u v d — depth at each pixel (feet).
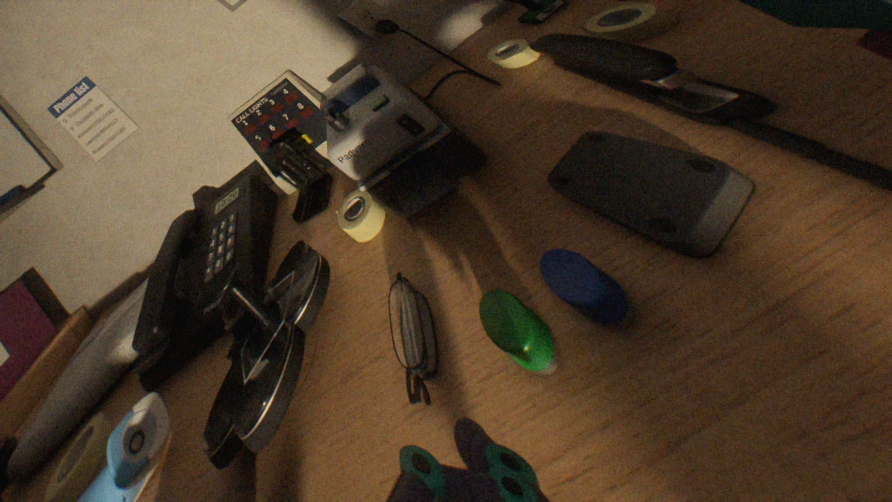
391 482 0.450
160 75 2.082
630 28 0.847
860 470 0.267
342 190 1.226
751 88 0.568
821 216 0.394
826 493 0.268
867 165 0.388
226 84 1.973
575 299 0.451
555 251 0.520
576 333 0.452
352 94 1.195
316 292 0.715
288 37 1.930
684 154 0.523
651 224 0.473
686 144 0.562
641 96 0.680
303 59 1.890
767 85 0.555
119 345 1.195
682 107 0.599
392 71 1.771
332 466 0.512
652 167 0.538
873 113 0.439
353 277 0.818
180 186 1.943
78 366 1.283
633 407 0.368
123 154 2.059
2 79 2.364
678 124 0.600
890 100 0.439
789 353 0.332
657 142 0.598
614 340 0.422
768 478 0.288
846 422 0.286
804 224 0.397
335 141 0.973
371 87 1.161
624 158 0.582
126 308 1.469
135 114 2.081
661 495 0.314
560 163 0.661
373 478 0.466
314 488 0.503
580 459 0.362
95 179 2.077
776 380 0.324
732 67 0.622
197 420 0.767
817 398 0.303
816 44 0.558
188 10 2.106
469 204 0.767
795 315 0.348
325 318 0.768
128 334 1.219
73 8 2.315
